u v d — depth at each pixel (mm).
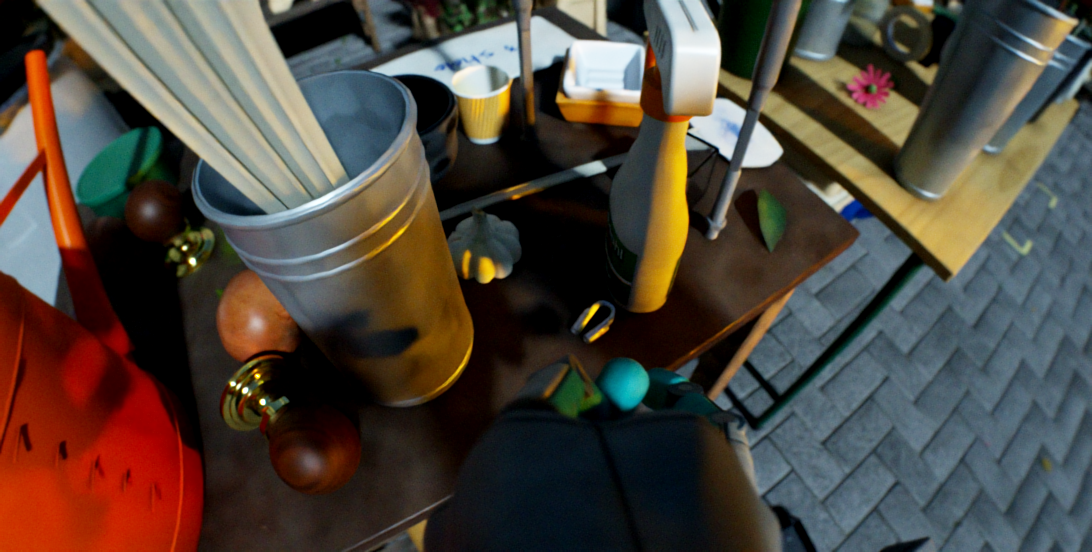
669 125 254
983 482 976
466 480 102
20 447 138
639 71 489
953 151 462
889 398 1139
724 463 98
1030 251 1457
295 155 139
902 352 1220
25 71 458
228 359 342
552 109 523
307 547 265
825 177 1129
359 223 184
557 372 151
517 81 559
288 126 126
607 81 514
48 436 156
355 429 286
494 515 86
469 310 372
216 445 300
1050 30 296
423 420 320
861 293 1341
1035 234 1515
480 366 344
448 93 404
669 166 275
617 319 367
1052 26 292
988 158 606
